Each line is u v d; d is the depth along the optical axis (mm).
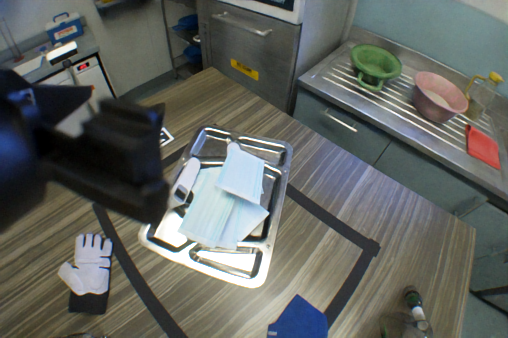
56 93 117
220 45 1141
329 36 1072
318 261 356
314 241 393
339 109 819
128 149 59
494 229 461
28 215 314
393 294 275
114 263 302
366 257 353
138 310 238
